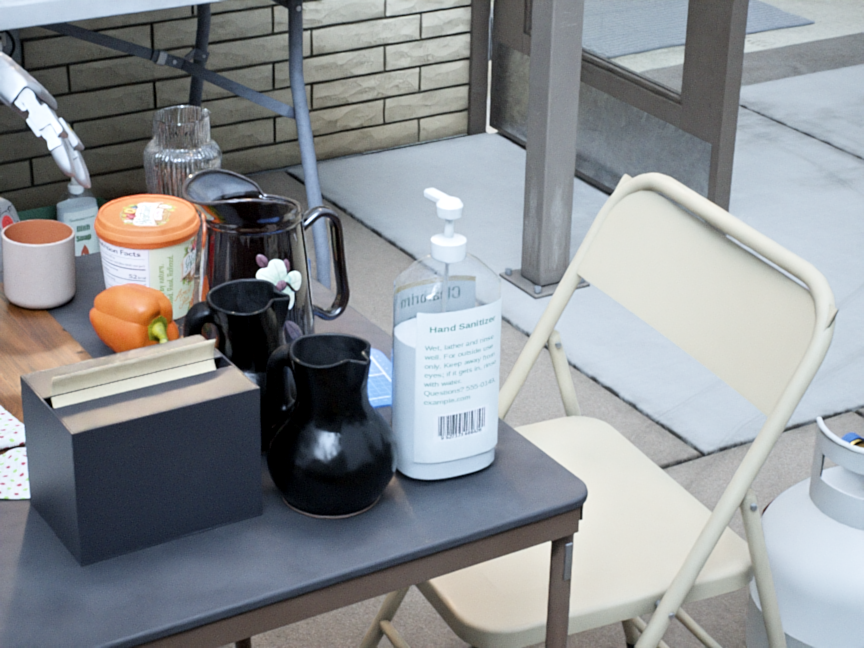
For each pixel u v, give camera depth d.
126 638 1.498
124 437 1.564
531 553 2.135
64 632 1.502
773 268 2.108
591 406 3.409
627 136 4.247
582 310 3.792
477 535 1.662
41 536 1.634
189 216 2.014
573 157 3.785
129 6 3.187
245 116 4.390
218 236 1.858
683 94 4.036
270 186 4.389
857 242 4.157
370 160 4.566
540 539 1.712
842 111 4.995
